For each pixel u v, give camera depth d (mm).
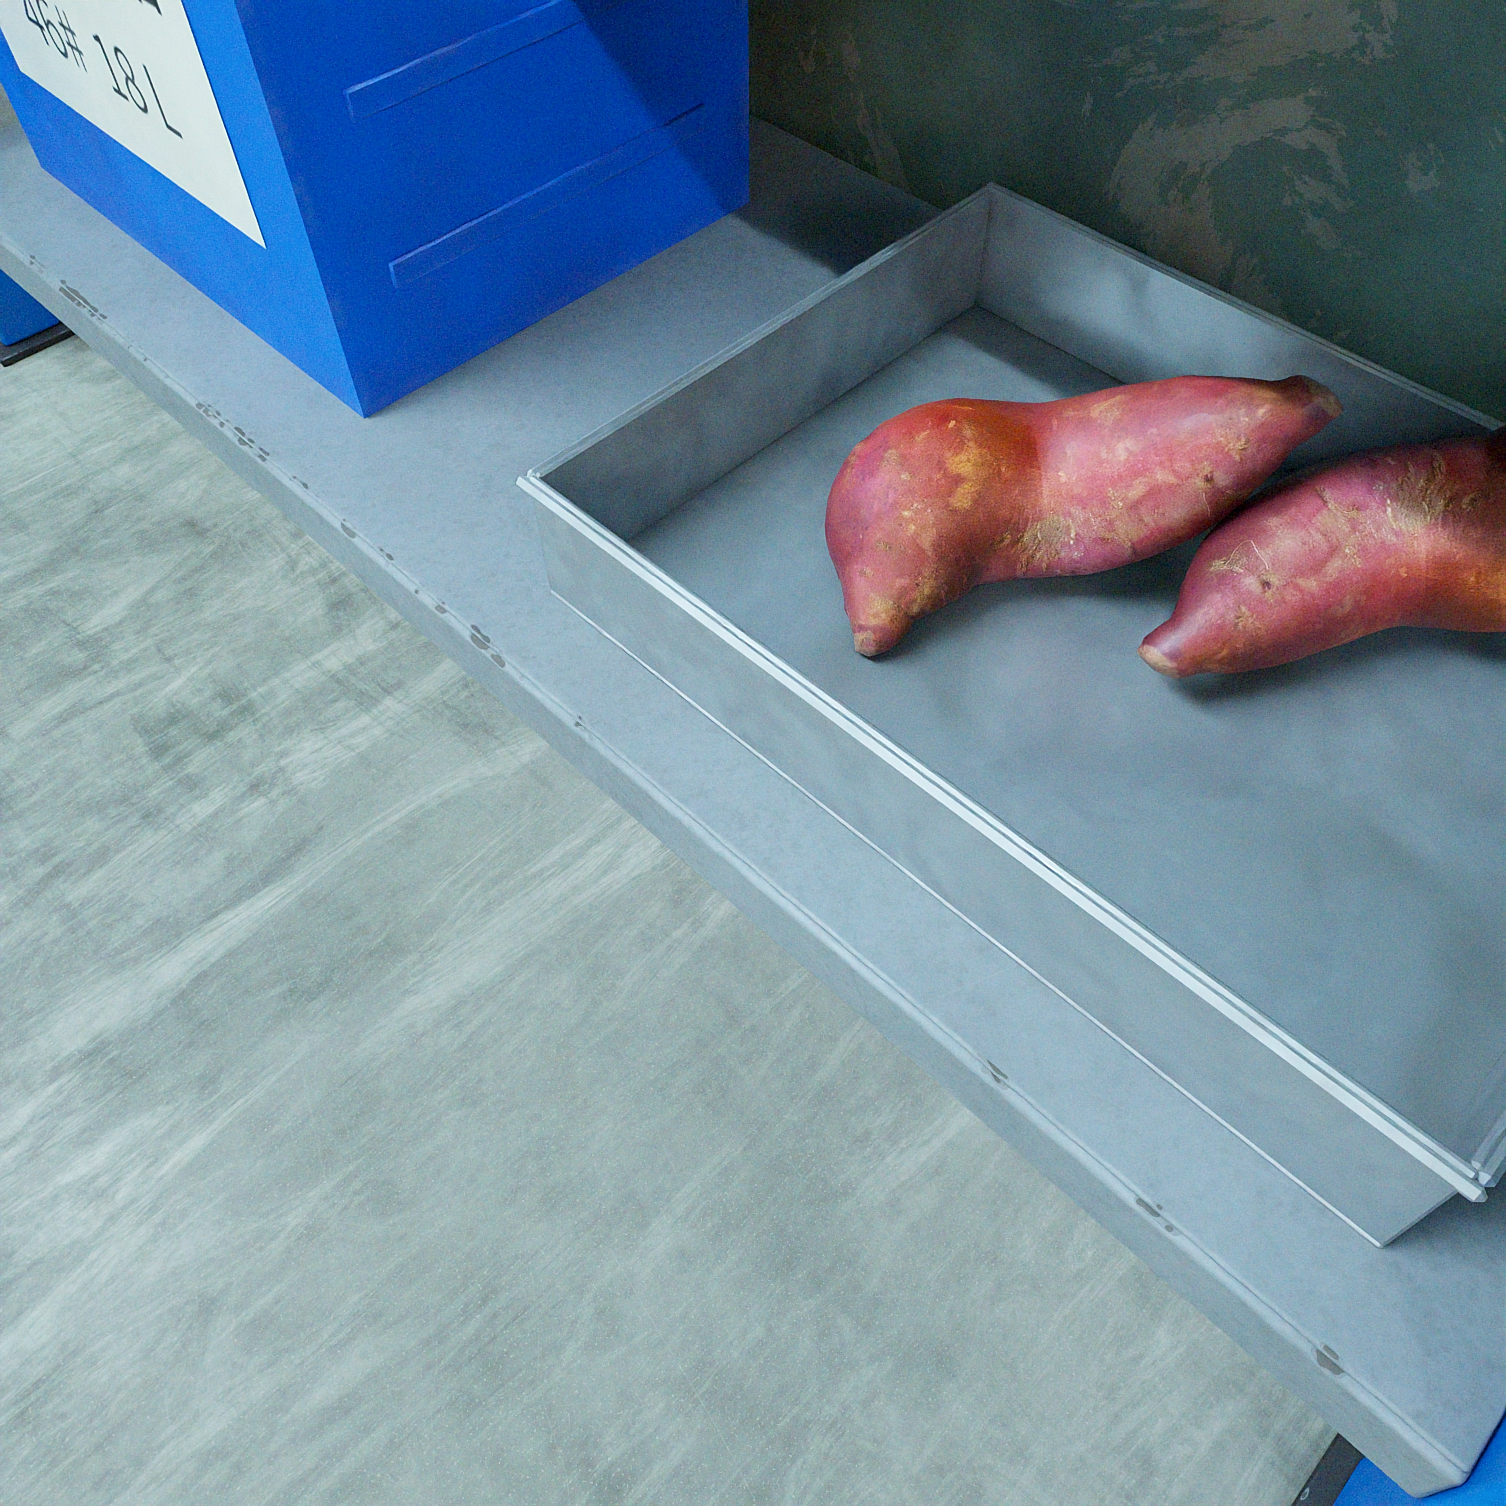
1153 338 547
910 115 713
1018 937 396
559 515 446
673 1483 428
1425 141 533
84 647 648
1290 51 551
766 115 791
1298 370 508
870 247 642
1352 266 585
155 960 544
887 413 562
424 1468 431
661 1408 441
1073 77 629
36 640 651
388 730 615
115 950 547
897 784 394
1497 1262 353
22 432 746
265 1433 438
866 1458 432
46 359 785
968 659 478
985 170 698
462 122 517
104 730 616
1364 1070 382
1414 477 437
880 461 456
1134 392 446
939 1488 427
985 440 451
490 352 594
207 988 536
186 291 623
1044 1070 386
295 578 675
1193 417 427
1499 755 450
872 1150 493
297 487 543
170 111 520
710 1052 517
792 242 645
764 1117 501
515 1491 427
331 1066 515
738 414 520
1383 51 525
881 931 414
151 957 544
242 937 550
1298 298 612
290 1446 435
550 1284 465
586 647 487
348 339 537
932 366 581
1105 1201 376
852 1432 436
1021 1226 476
